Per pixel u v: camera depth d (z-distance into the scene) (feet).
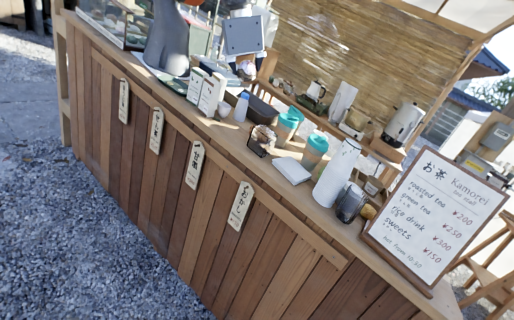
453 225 1.854
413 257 1.989
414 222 1.991
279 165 2.534
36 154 4.810
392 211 2.079
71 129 4.799
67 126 5.074
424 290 1.895
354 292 2.235
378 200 3.055
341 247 2.197
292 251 2.520
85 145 4.644
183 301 3.791
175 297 3.747
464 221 1.820
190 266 3.647
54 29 4.169
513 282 6.622
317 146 2.674
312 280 2.467
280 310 2.830
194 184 3.004
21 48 7.777
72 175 4.724
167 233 3.777
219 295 3.420
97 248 3.847
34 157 4.733
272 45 9.697
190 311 3.681
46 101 6.210
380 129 8.318
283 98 8.280
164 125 3.170
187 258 3.638
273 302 2.862
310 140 2.727
